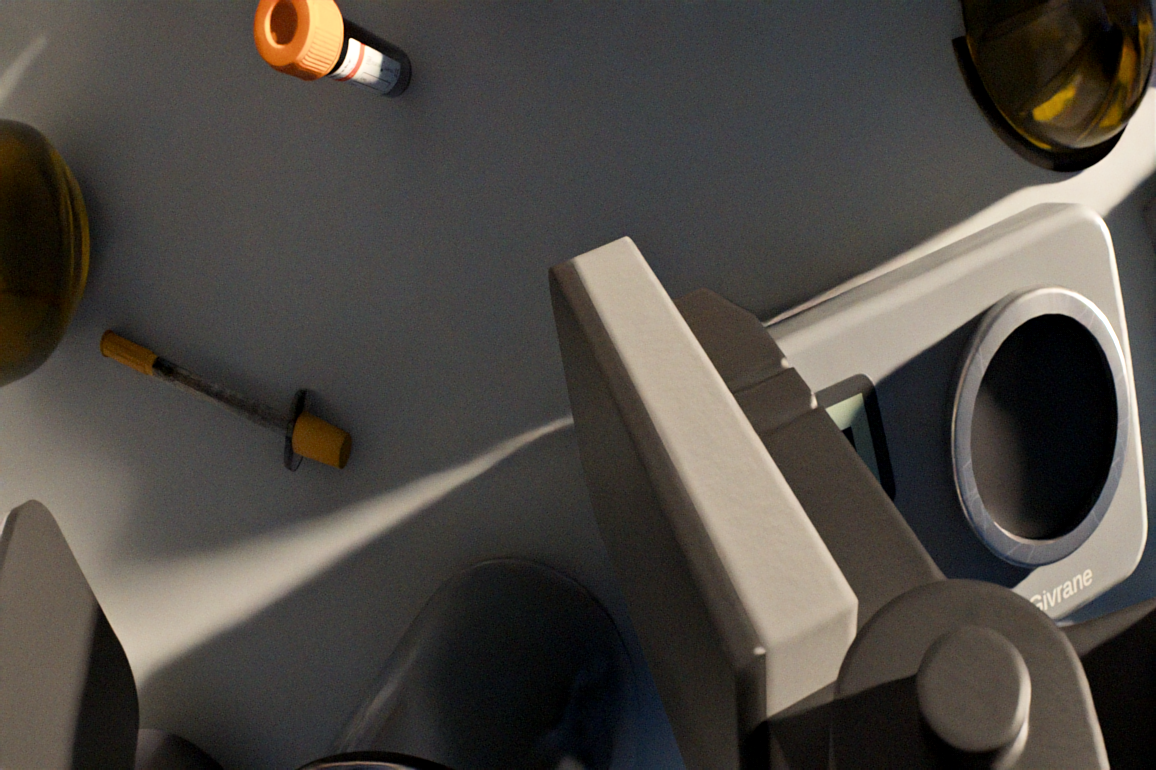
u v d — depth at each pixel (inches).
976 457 7.71
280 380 10.64
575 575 10.23
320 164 10.16
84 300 11.13
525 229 9.78
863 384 7.89
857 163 8.96
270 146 10.25
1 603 2.05
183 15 10.26
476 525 10.38
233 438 10.90
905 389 7.84
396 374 10.32
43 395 11.53
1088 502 7.45
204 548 11.23
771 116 9.08
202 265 10.66
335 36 7.21
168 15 10.30
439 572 10.56
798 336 8.04
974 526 7.61
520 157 9.68
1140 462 7.40
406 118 9.88
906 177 8.87
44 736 2.09
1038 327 7.41
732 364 2.23
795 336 8.06
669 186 9.41
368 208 10.11
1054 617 7.80
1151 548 8.71
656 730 10.30
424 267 10.07
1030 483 7.62
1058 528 7.61
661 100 9.29
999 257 7.49
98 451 11.42
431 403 10.28
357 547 10.74
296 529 10.89
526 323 9.93
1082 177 8.40
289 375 10.61
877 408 7.89
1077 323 7.31
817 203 9.11
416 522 10.53
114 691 2.65
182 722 11.77
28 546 2.30
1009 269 7.47
